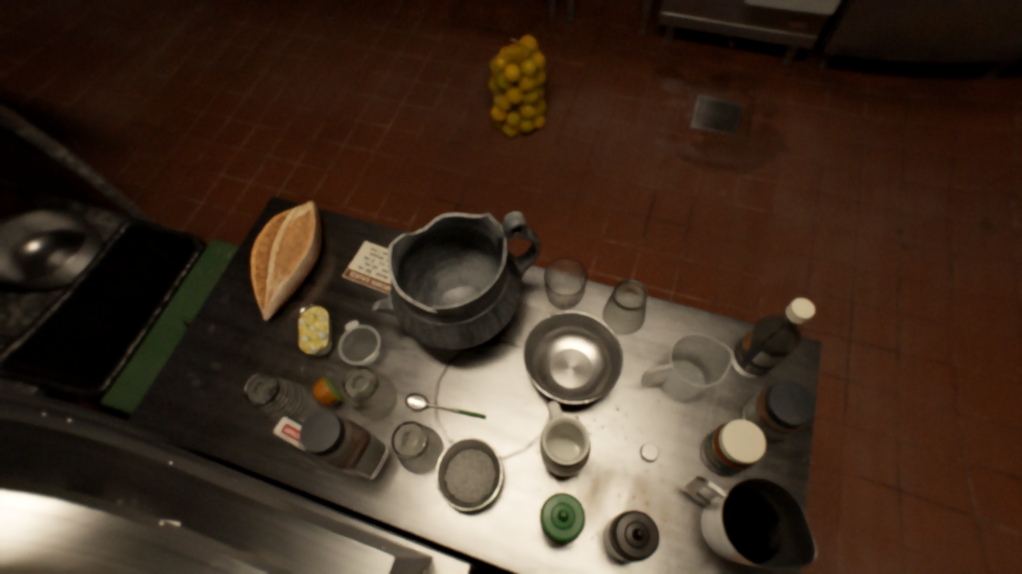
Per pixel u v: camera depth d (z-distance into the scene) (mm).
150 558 431
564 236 2174
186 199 2387
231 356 1063
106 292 1574
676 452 928
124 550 435
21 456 724
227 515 669
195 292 1443
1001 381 1815
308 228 1121
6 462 722
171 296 1467
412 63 2693
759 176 2248
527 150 2392
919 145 2267
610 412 965
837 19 2255
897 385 1823
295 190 2370
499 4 2860
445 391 1002
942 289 1969
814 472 1712
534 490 914
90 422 978
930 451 1724
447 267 1071
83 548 439
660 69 2566
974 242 2048
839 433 1762
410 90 2609
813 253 2069
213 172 2449
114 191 1794
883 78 2450
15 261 1949
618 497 901
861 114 2366
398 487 930
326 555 642
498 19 2803
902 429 1756
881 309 1949
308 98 2626
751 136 2347
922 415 1773
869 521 1643
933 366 1844
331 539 649
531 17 2795
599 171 2313
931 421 1764
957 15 2107
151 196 2407
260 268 1085
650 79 2542
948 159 2224
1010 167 2185
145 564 429
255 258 1084
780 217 2150
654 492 901
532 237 891
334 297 1108
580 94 2525
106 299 1579
